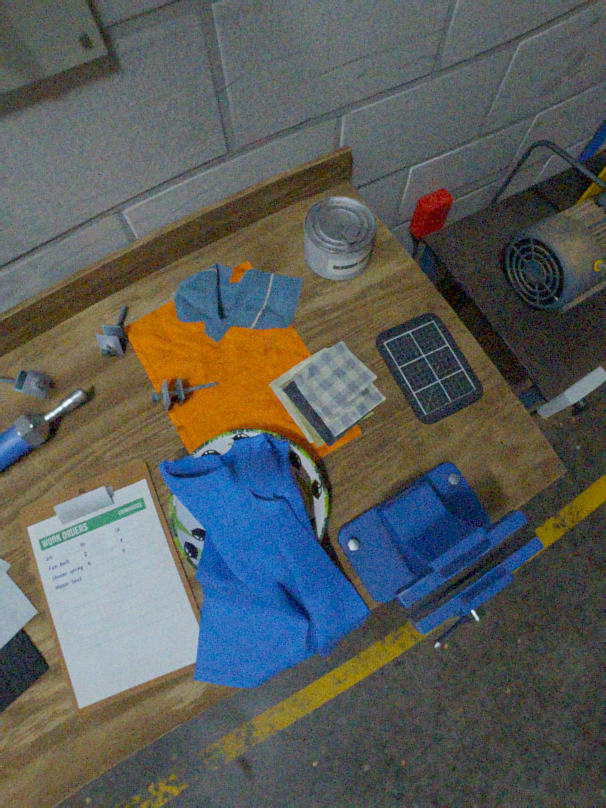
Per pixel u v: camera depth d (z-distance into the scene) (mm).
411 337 721
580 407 938
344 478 661
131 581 610
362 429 681
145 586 608
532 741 1334
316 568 578
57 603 598
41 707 564
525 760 1319
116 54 433
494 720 1351
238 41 487
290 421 680
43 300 651
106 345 711
